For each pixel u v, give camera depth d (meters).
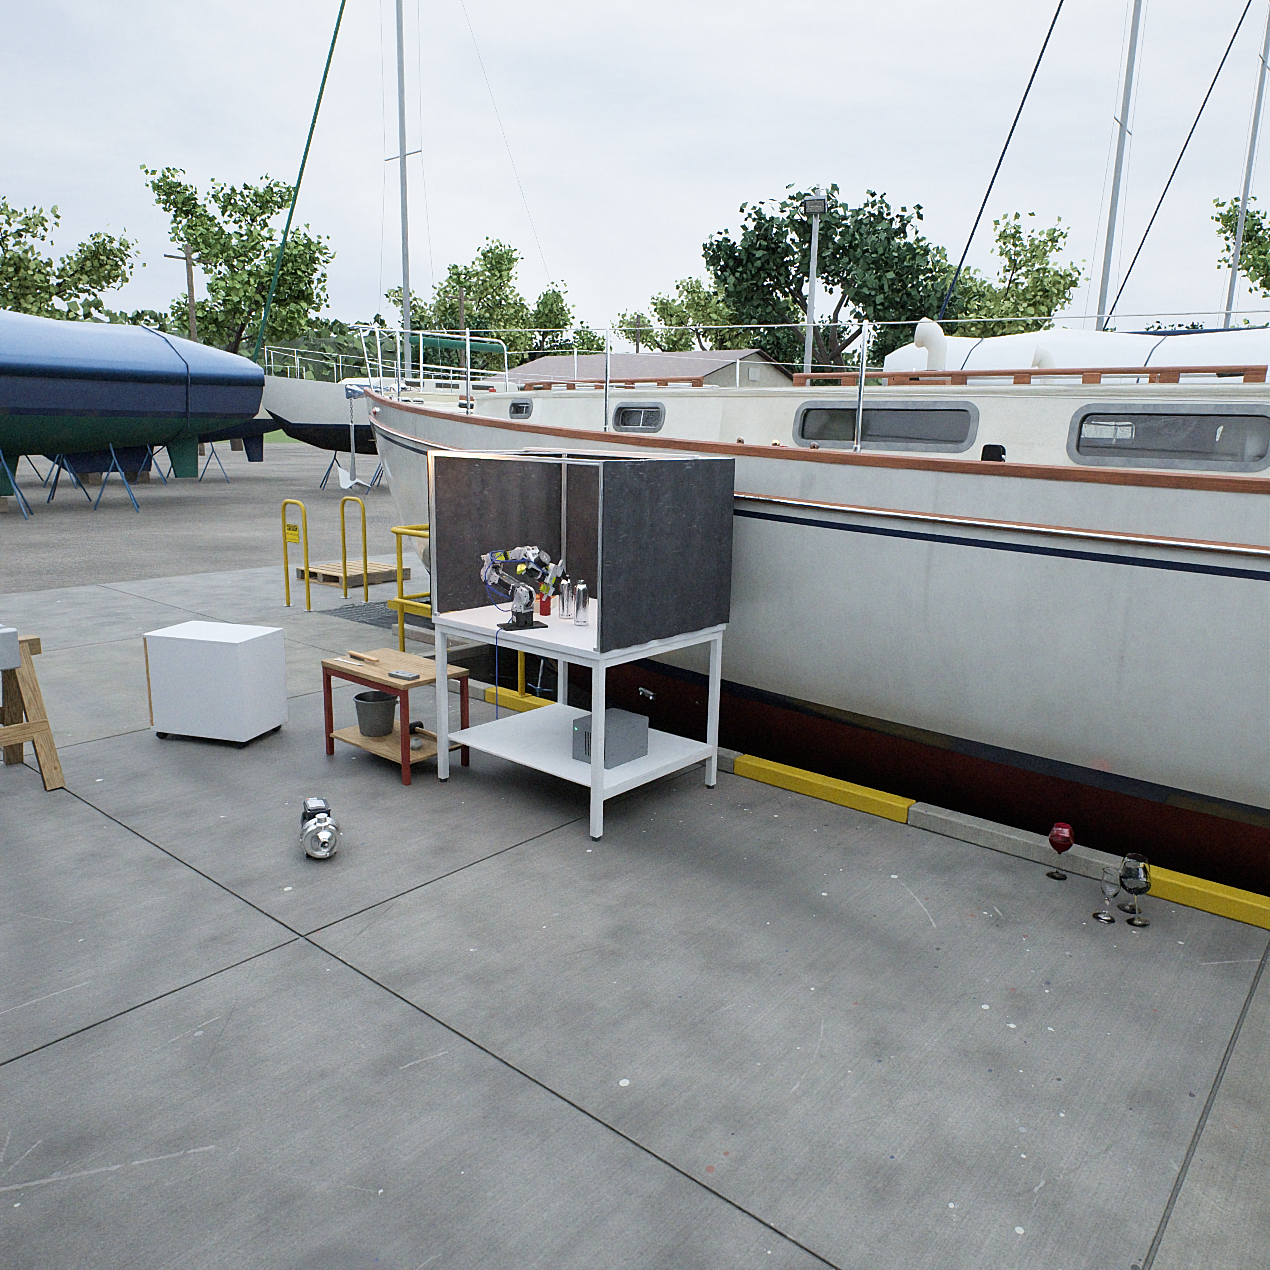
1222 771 3.649
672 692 5.775
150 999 3.026
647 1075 2.728
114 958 3.246
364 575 9.502
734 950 3.388
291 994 3.068
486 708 6.158
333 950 3.327
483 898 3.713
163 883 3.771
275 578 10.854
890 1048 2.872
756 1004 3.075
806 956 3.361
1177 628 3.582
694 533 4.390
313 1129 2.490
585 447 5.555
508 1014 2.992
